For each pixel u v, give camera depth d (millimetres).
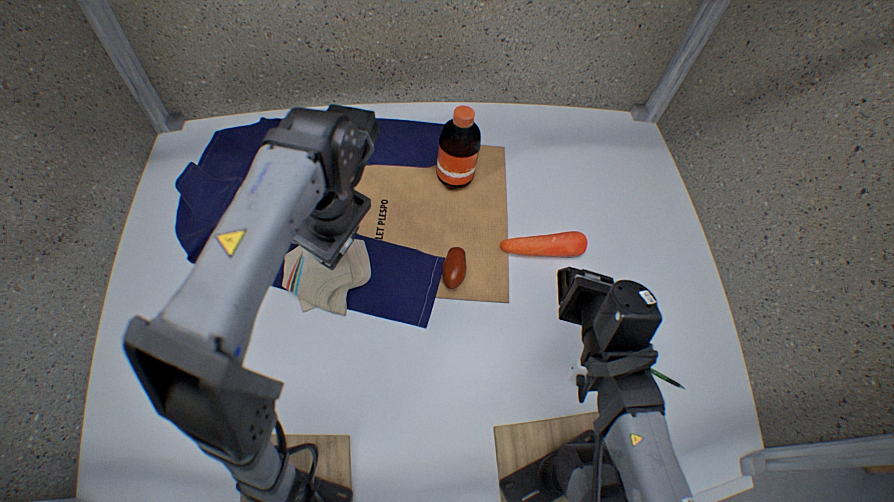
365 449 606
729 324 747
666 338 726
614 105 1008
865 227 430
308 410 628
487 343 706
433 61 863
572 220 840
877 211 407
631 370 418
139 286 699
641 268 797
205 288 248
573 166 911
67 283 567
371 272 747
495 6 739
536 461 589
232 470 345
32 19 428
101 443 546
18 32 406
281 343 678
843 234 473
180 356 216
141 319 225
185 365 214
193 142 881
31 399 445
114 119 701
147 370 230
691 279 793
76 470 511
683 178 923
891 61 350
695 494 583
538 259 790
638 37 802
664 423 356
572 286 546
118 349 634
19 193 452
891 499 1171
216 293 247
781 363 604
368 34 780
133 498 512
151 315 674
